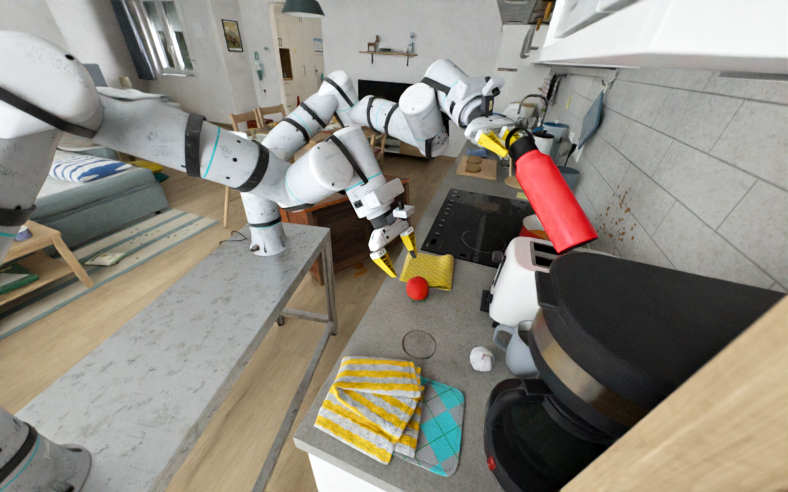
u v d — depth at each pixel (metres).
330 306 1.599
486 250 0.951
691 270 0.535
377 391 0.502
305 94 7.536
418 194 3.601
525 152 0.581
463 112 0.696
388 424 0.466
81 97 0.354
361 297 2.021
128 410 0.635
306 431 0.477
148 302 1.891
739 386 0.116
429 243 0.971
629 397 0.244
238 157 0.530
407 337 0.647
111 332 1.683
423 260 0.885
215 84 5.798
